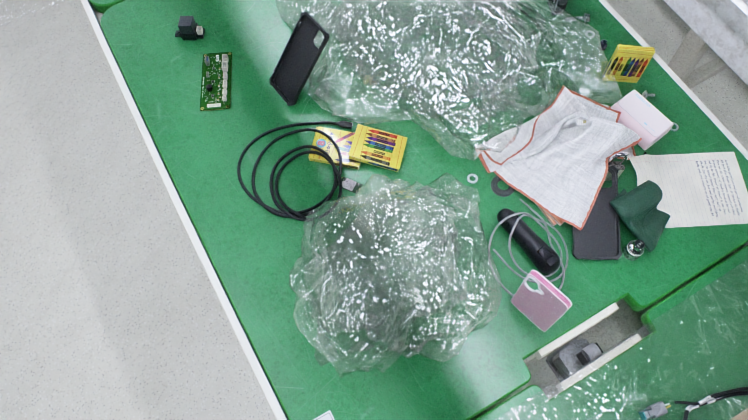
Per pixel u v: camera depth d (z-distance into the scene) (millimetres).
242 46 1246
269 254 1056
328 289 1028
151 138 1165
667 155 1126
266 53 1237
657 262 1040
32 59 2248
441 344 987
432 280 1032
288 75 1175
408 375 967
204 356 1779
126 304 1847
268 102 1187
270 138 1153
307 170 1123
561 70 1211
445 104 1180
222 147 1146
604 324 1132
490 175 1114
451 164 1125
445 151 1136
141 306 1844
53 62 2239
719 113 2108
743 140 2061
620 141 1057
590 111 1122
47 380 1753
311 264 1047
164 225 1955
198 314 1832
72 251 1922
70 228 1955
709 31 393
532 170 1107
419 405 947
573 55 1226
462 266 1042
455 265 1043
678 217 1074
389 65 1220
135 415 1710
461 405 947
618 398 947
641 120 1119
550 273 1034
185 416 1708
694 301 1010
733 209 1079
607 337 1122
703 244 1052
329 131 1144
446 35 1251
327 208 1091
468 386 958
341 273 1040
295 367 974
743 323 993
